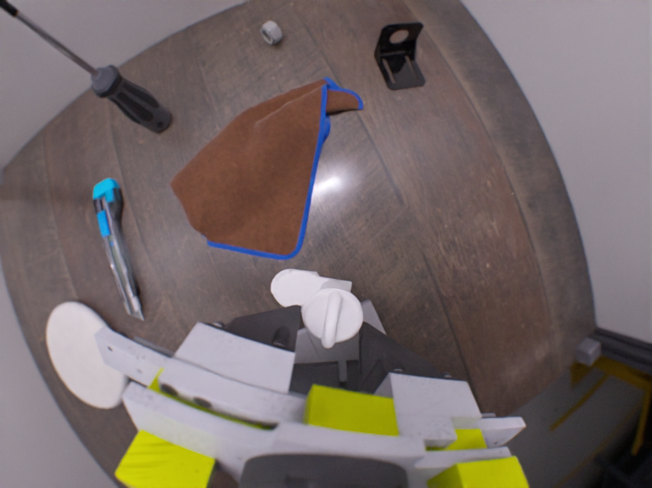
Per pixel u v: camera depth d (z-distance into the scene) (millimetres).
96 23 171
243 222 244
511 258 258
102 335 75
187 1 214
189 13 232
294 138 232
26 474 105
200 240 244
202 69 250
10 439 118
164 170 244
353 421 62
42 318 228
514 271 257
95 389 214
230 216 236
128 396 54
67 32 155
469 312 253
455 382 97
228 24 253
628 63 121
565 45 176
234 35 253
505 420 87
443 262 254
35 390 200
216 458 62
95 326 218
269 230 246
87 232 237
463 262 255
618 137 167
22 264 229
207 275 243
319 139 239
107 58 222
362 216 252
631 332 198
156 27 226
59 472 153
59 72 190
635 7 84
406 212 254
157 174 244
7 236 228
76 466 185
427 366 112
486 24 258
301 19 257
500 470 53
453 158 258
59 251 234
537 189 262
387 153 255
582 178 234
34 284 229
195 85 249
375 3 262
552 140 258
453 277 254
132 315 229
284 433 53
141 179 243
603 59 144
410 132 257
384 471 51
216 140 230
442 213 255
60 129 239
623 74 132
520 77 259
